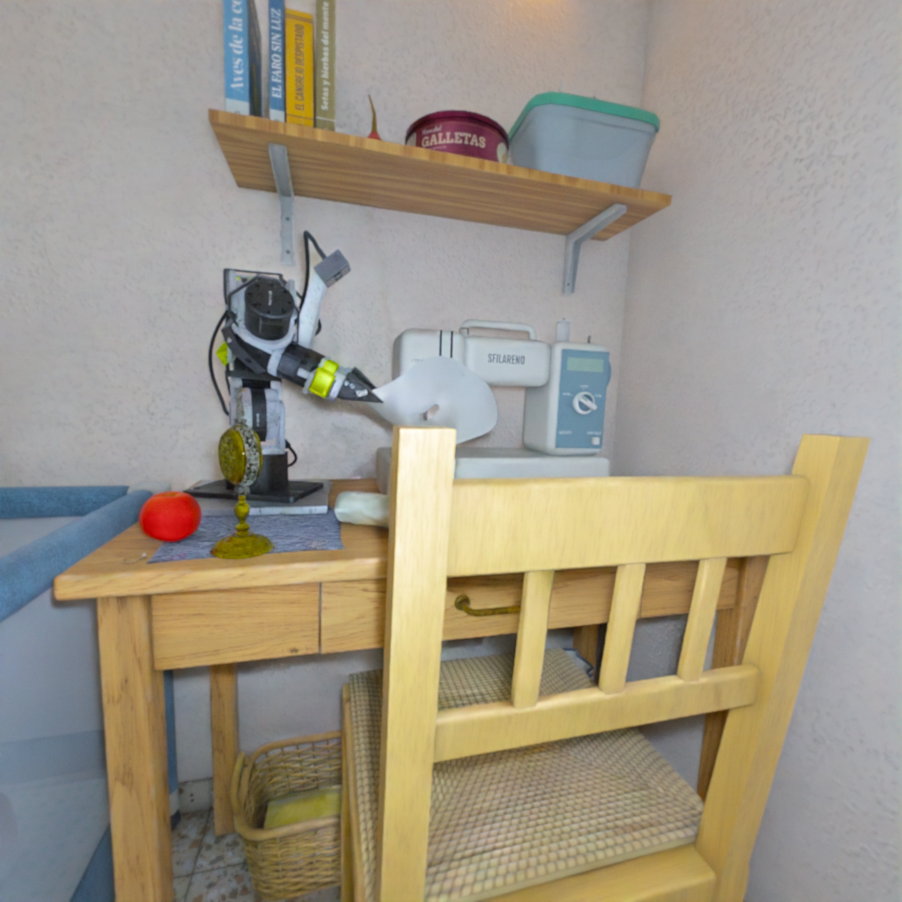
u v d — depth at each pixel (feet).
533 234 3.353
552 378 2.555
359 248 3.048
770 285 2.430
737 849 1.501
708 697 1.329
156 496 1.692
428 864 1.450
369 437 3.233
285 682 3.309
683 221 3.027
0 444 2.669
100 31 2.538
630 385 3.553
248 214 2.849
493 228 3.269
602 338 3.616
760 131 2.489
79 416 2.755
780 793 2.369
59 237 2.612
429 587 0.960
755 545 1.231
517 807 1.662
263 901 2.680
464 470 2.366
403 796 1.080
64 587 1.380
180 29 2.632
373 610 1.766
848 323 2.066
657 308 3.264
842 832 2.084
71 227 2.621
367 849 1.507
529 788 1.745
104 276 2.694
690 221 2.969
